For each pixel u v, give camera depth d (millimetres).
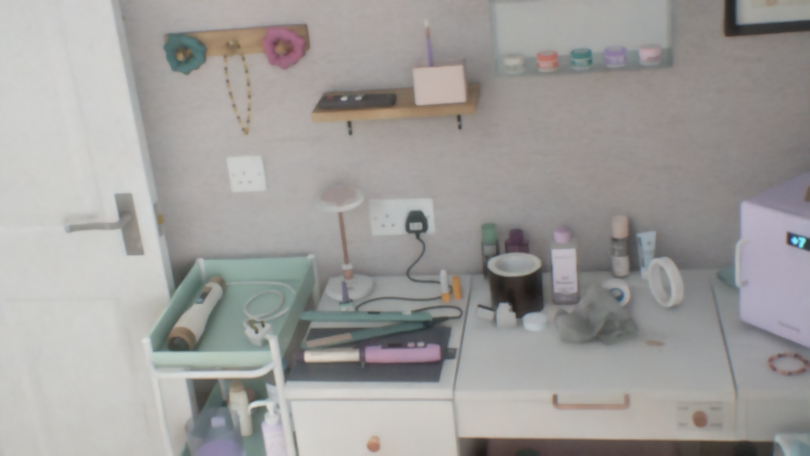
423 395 2223
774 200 2180
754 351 2202
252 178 2655
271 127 2606
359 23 2472
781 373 2119
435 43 2458
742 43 2342
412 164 2578
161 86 2616
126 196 2538
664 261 2360
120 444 2828
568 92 2447
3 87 2503
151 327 2670
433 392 2216
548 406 2201
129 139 2487
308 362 2353
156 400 2435
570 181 2525
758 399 2094
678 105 2415
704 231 2514
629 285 2496
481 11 2413
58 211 2599
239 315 2565
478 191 2574
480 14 2416
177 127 2650
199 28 2544
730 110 2400
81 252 2628
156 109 2641
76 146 2526
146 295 2638
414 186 2598
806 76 2345
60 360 2764
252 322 2436
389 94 2418
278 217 2693
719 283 2458
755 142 2416
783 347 2203
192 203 2721
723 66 2367
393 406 2244
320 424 2293
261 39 2511
